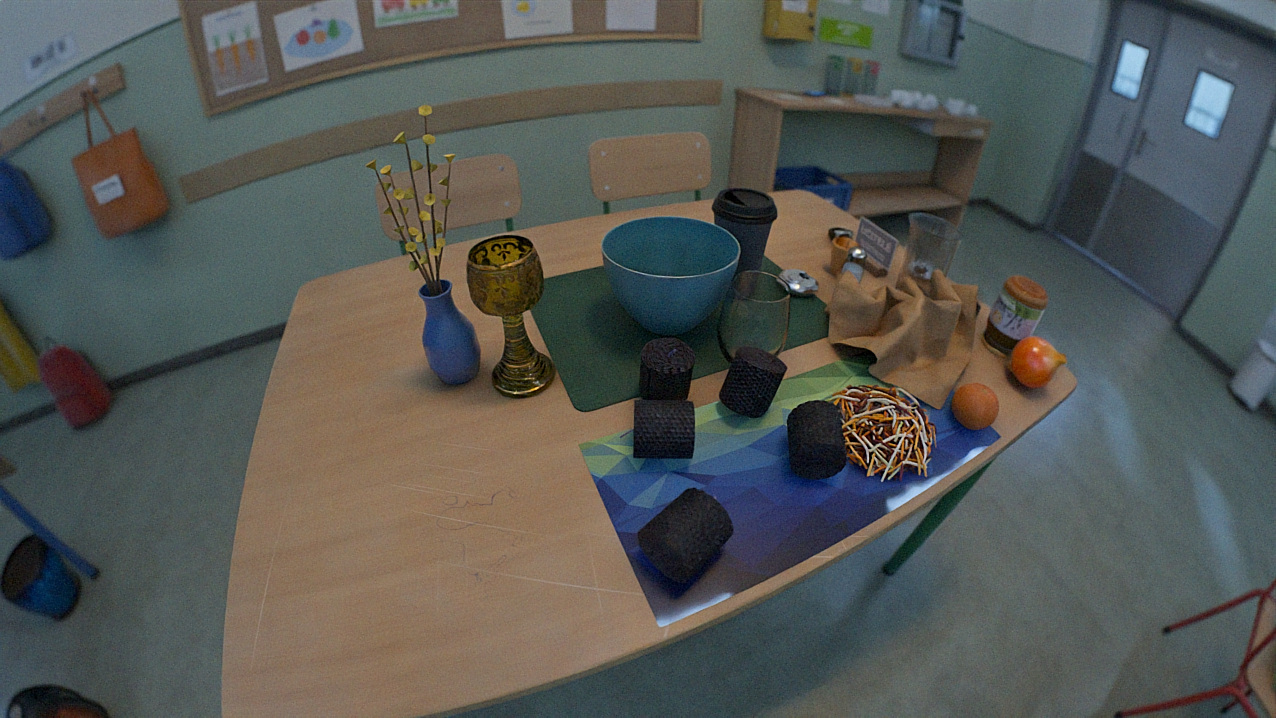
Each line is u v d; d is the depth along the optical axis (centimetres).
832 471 45.2
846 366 60.3
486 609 36.2
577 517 43.7
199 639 81.1
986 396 48.1
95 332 132.7
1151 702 59.1
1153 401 145.7
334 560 38.3
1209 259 171.2
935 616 93.9
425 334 52.9
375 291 75.4
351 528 41.2
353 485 45.3
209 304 156.8
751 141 197.9
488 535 41.9
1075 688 70.4
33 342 114.8
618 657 33.5
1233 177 140.2
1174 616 74.3
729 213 62.8
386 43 132.3
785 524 42.7
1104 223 247.9
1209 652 60.9
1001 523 111.8
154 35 89.8
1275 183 102.6
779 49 188.8
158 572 92.3
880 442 46.2
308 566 37.4
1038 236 284.8
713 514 37.5
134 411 141.6
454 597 36.8
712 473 47.6
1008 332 59.0
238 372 163.0
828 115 221.4
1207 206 164.7
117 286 129.8
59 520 94.8
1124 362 168.2
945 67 225.5
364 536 40.7
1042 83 237.2
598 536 42.2
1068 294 217.7
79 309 123.5
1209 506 98.6
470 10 136.7
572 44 159.3
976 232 276.2
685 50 176.0
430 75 146.9
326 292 75.8
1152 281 219.9
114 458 121.3
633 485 46.5
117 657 69.0
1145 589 84.2
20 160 79.1
